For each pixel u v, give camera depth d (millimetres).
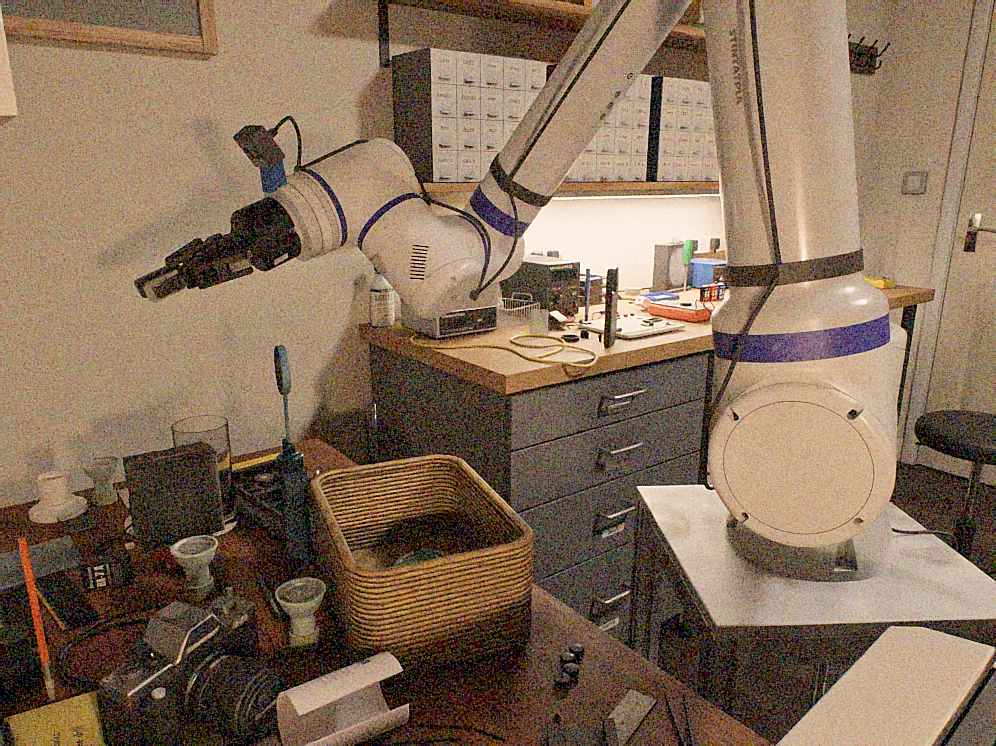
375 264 884
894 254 3115
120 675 585
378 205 859
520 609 733
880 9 2925
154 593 844
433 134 1623
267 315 1667
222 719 593
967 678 399
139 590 850
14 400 1401
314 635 744
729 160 653
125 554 854
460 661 719
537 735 633
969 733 363
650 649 1128
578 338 1630
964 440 1896
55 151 1354
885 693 387
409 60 1643
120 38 1356
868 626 768
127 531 984
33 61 1305
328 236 849
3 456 1410
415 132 1671
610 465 1610
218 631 643
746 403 656
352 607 679
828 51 603
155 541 860
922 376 3091
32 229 1359
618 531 1679
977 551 2455
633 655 739
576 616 804
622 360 1540
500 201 924
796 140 613
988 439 1894
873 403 639
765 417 651
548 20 1863
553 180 913
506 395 1404
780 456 653
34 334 1397
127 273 1472
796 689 1793
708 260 2394
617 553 1695
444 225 882
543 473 1488
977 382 2944
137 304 1496
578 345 1591
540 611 812
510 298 1959
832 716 371
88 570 837
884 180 3099
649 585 1106
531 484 1474
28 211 1349
